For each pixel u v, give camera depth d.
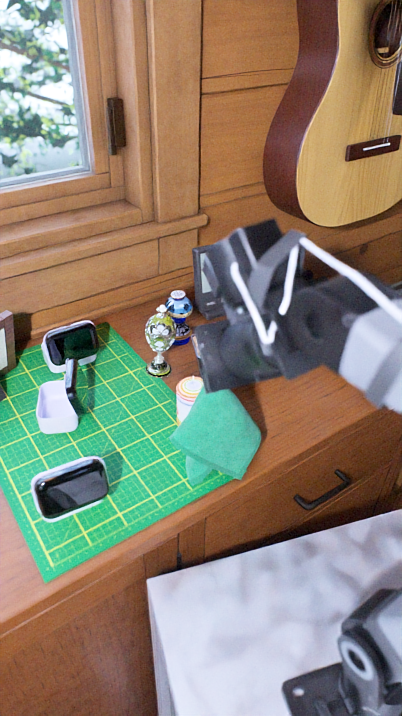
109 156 0.959
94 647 0.775
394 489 1.347
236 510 0.788
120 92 0.897
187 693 0.569
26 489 0.702
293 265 0.442
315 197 0.985
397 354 0.333
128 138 0.929
